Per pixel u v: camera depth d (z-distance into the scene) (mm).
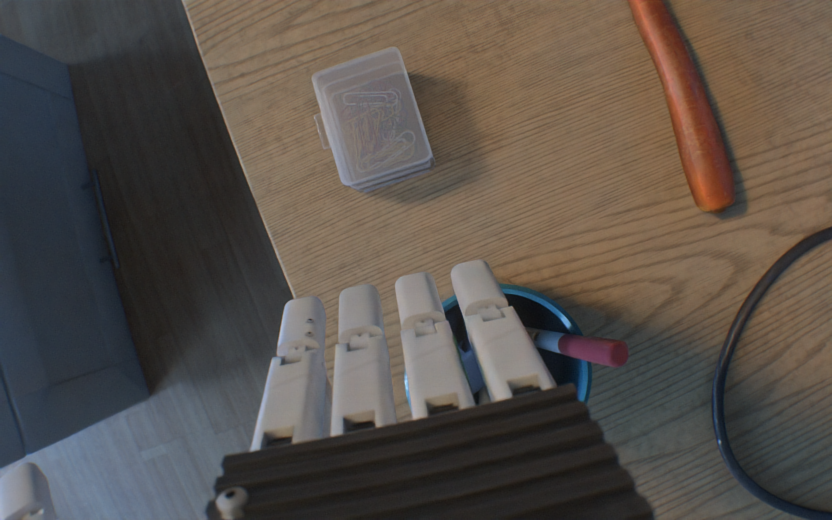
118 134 1132
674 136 329
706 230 328
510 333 155
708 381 329
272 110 348
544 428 102
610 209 333
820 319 322
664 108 329
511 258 338
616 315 333
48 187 992
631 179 332
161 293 1127
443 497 88
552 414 103
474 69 338
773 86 323
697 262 329
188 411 1125
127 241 1132
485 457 96
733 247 327
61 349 909
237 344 1114
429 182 341
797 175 323
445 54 339
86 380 942
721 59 326
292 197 348
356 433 110
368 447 108
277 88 348
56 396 852
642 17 315
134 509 1140
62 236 1000
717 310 328
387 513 88
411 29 341
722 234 327
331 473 101
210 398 1121
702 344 329
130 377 1079
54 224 984
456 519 83
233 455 110
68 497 1154
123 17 1130
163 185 1124
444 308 240
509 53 336
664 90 319
